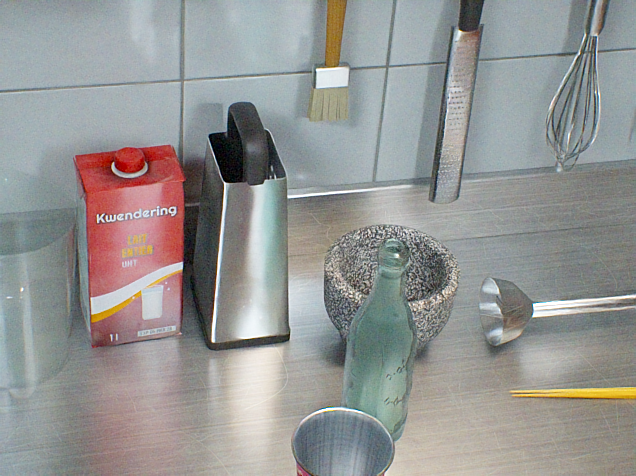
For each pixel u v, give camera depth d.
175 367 1.359
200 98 1.378
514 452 1.303
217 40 1.342
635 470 1.297
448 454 1.295
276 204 1.303
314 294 1.457
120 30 1.312
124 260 1.316
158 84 1.358
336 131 1.440
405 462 1.284
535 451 1.306
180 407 1.318
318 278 1.478
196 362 1.367
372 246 1.405
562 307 1.408
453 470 1.280
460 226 1.534
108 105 1.359
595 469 1.294
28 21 1.285
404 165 1.488
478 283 1.490
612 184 1.548
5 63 1.306
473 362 1.394
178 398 1.327
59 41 1.305
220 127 1.404
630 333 1.444
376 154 1.472
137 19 1.309
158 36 1.325
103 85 1.345
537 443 1.314
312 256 1.506
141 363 1.361
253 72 1.374
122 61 1.332
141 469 1.256
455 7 1.382
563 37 1.435
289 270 1.485
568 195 1.543
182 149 1.411
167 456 1.270
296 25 1.353
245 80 1.377
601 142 1.532
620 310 1.471
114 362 1.359
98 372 1.347
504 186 1.514
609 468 1.296
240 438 1.293
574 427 1.334
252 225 1.310
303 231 1.487
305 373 1.365
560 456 1.303
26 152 1.370
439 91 1.440
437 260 1.383
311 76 1.392
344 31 1.369
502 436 1.318
